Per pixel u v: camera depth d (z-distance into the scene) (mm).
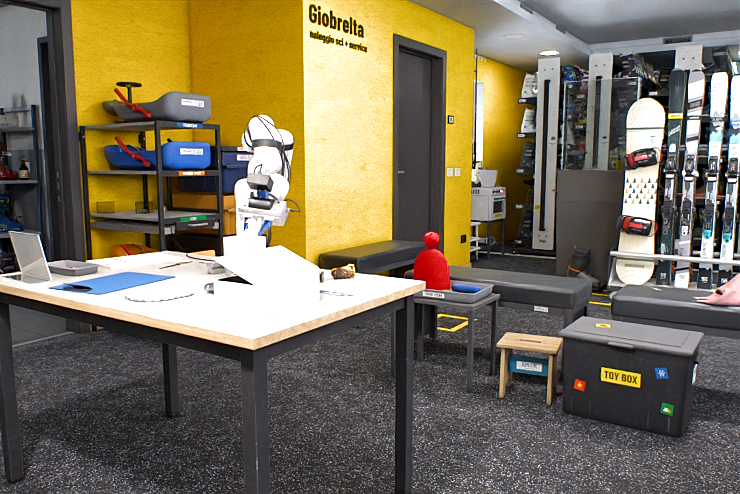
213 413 2785
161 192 3602
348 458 2359
